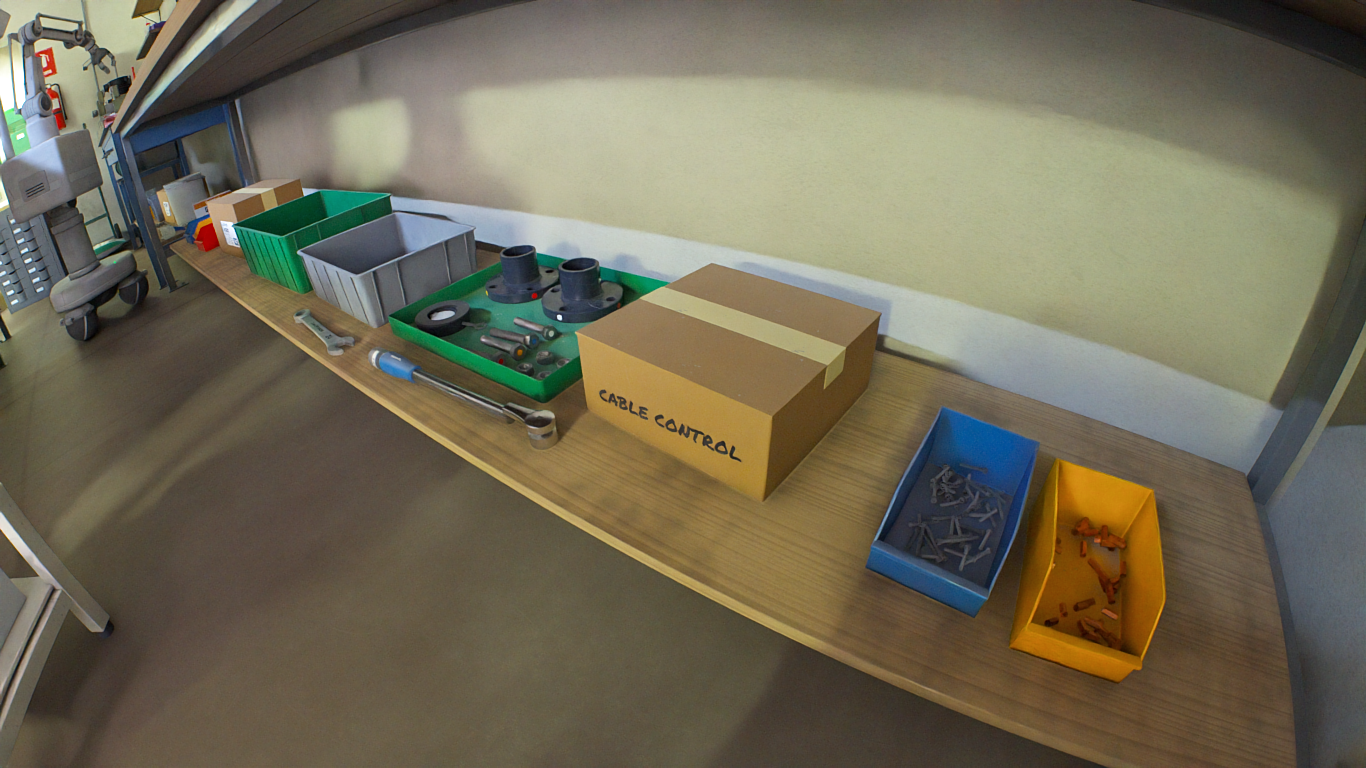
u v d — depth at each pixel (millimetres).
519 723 583
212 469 983
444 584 762
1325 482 414
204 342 1528
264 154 2143
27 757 387
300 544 820
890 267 816
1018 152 615
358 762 522
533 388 758
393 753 538
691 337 656
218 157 2691
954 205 708
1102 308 632
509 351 860
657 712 595
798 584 497
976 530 513
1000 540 500
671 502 599
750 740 556
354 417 1129
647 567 784
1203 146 448
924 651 421
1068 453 609
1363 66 219
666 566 528
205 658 613
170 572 742
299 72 1495
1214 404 564
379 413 1138
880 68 672
